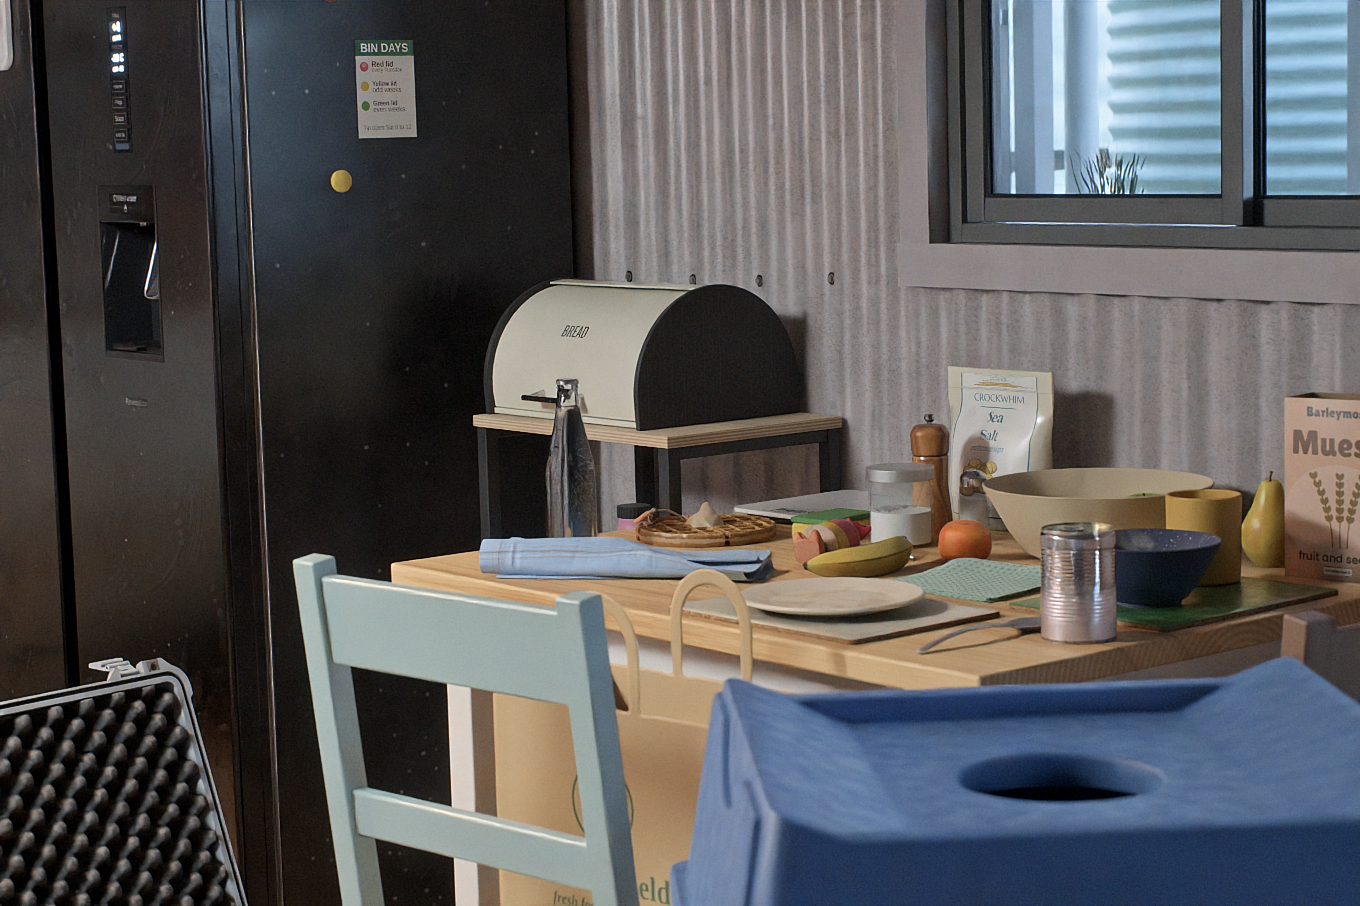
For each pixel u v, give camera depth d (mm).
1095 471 3351
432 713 4108
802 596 2922
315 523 3955
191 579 3946
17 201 4266
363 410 3992
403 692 4073
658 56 4070
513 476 4170
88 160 4069
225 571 3870
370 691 4036
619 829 2359
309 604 2573
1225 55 3283
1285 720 1929
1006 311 3552
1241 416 3269
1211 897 1648
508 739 2703
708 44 3976
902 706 2050
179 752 3792
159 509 4001
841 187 3772
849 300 3786
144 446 4018
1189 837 1649
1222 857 1649
